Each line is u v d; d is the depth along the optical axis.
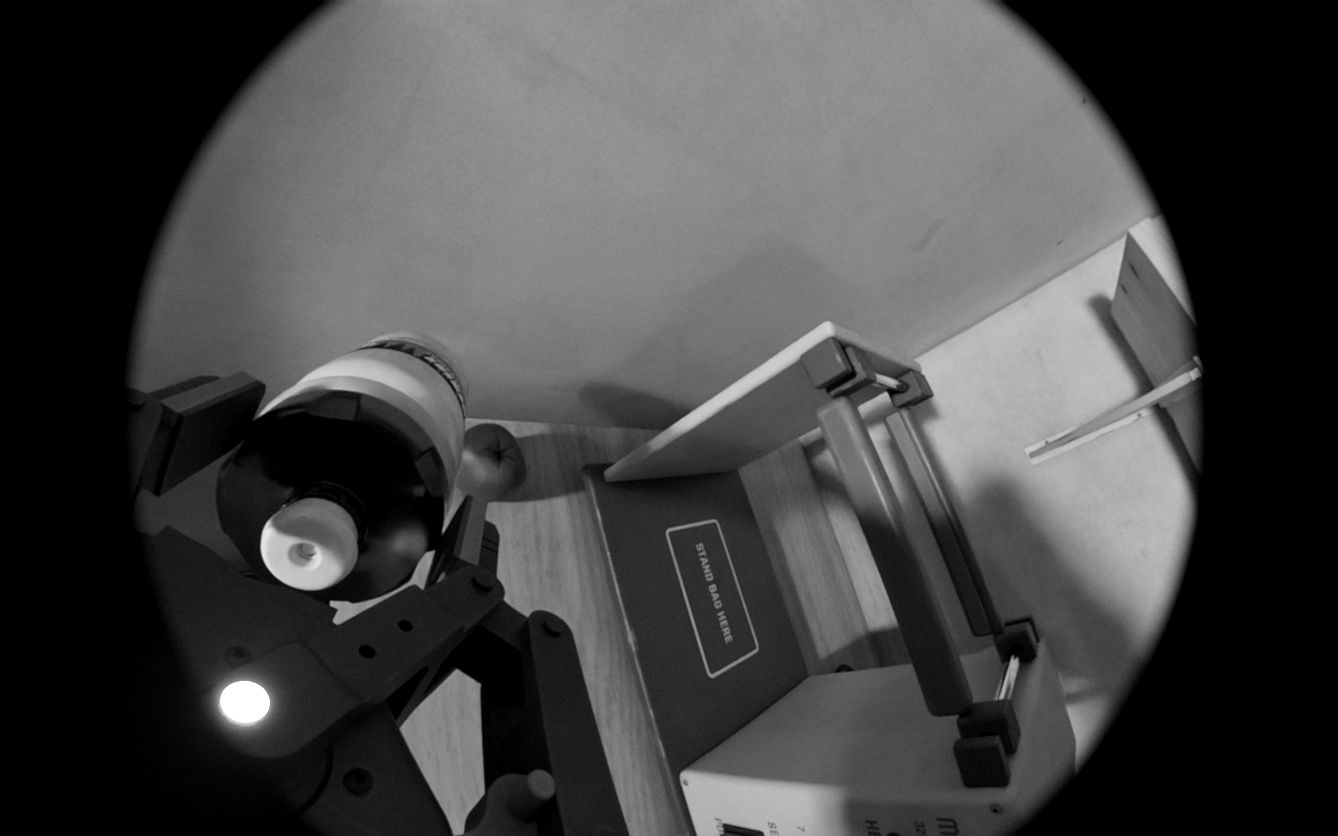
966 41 0.189
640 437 0.510
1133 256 0.276
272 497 0.102
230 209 0.173
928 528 0.602
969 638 0.544
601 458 0.459
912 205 0.313
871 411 0.679
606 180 0.234
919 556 0.240
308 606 0.062
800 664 0.474
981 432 0.557
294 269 0.220
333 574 0.097
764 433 0.417
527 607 0.340
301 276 0.226
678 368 0.469
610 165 0.226
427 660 0.065
